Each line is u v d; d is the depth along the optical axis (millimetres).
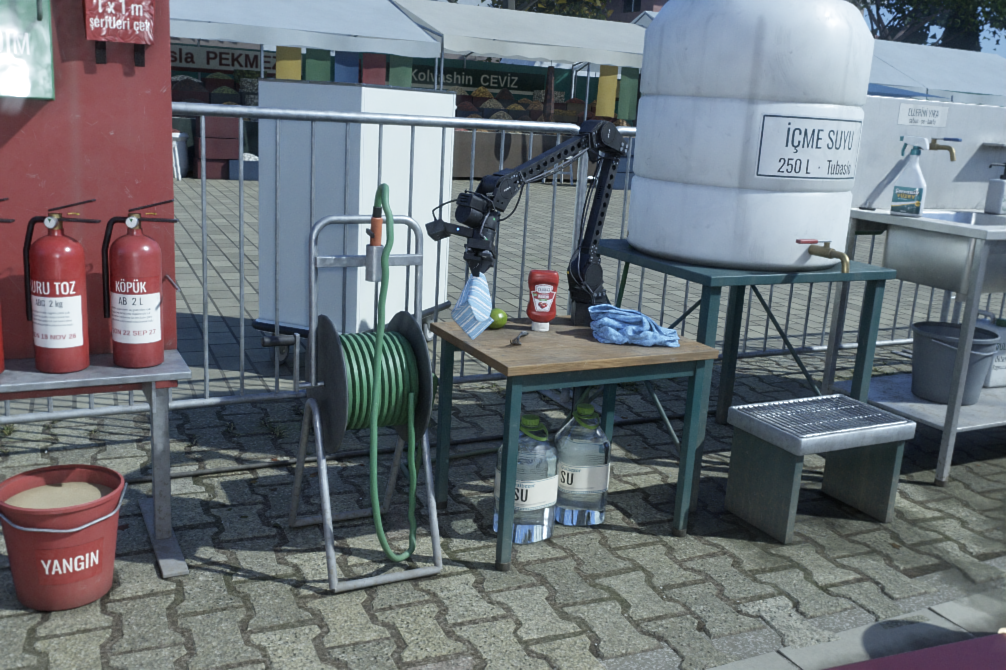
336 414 2239
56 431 3176
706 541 2651
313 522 2590
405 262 2327
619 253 3023
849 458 2947
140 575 2277
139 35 2103
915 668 725
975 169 3722
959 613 2340
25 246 2054
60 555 2054
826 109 2691
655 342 2516
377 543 2515
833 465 3007
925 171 3595
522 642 2094
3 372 2062
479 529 2640
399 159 4008
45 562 2051
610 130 2601
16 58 1915
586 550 2549
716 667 2041
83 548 2077
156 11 2135
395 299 4152
